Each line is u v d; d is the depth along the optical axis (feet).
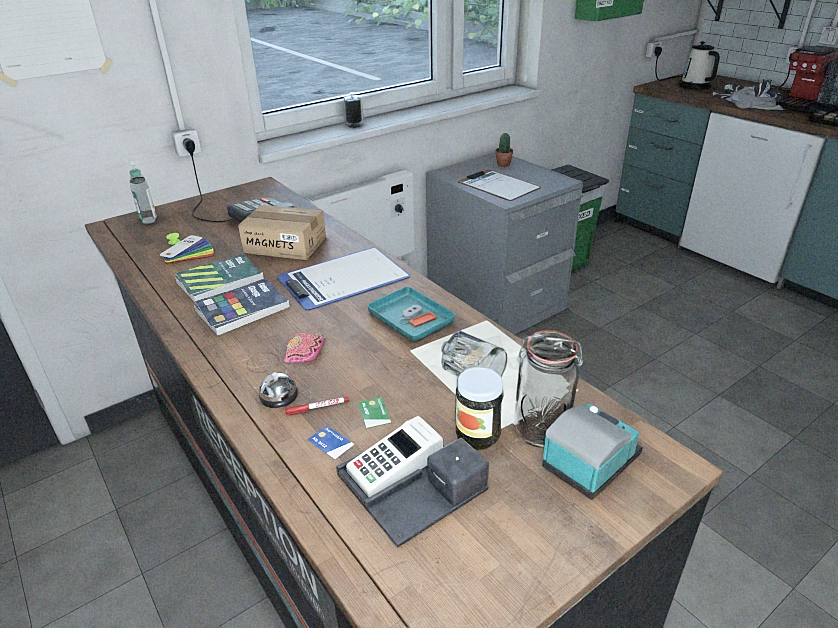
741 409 8.678
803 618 6.157
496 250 9.320
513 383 4.622
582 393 4.515
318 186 9.031
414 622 3.106
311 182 8.933
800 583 6.469
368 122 9.389
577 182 9.602
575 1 10.448
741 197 11.111
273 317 5.453
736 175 11.046
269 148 8.485
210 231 6.943
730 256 11.677
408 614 3.142
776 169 10.453
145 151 7.396
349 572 3.348
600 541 3.471
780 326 10.319
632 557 3.516
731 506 7.305
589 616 3.518
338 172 9.131
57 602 6.494
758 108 10.605
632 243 12.927
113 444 8.405
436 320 5.328
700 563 6.691
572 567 3.340
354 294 5.724
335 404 4.480
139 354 8.500
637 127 12.431
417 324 5.255
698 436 8.265
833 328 10.235
